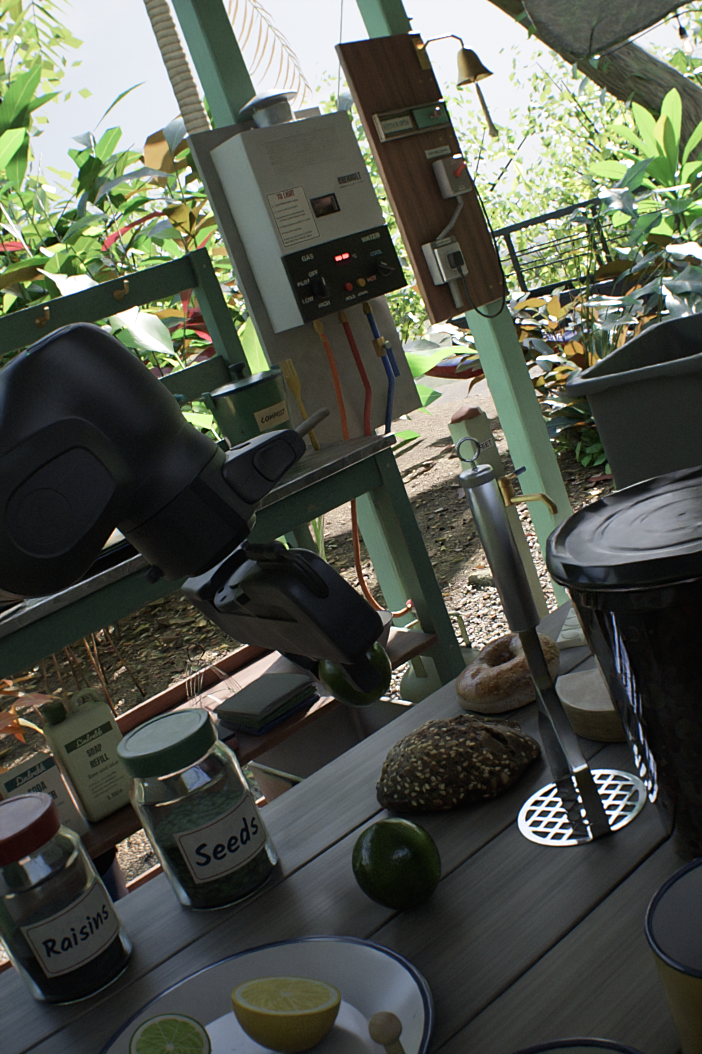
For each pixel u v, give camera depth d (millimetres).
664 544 494
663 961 375
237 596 704
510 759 709
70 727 1692
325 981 559
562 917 553
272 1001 506
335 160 2319
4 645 1565
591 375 1809
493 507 600
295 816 777
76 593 1618
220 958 624
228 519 676
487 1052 471
